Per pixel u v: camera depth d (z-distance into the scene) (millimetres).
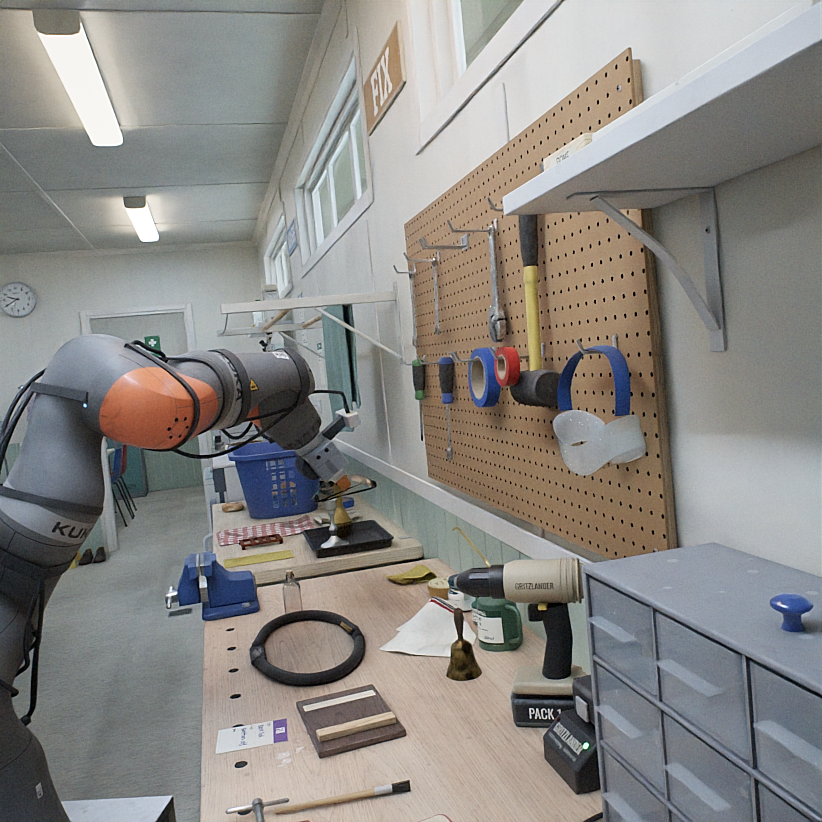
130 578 5804
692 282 831
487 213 1415
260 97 3385
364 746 1098
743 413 828
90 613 4998
